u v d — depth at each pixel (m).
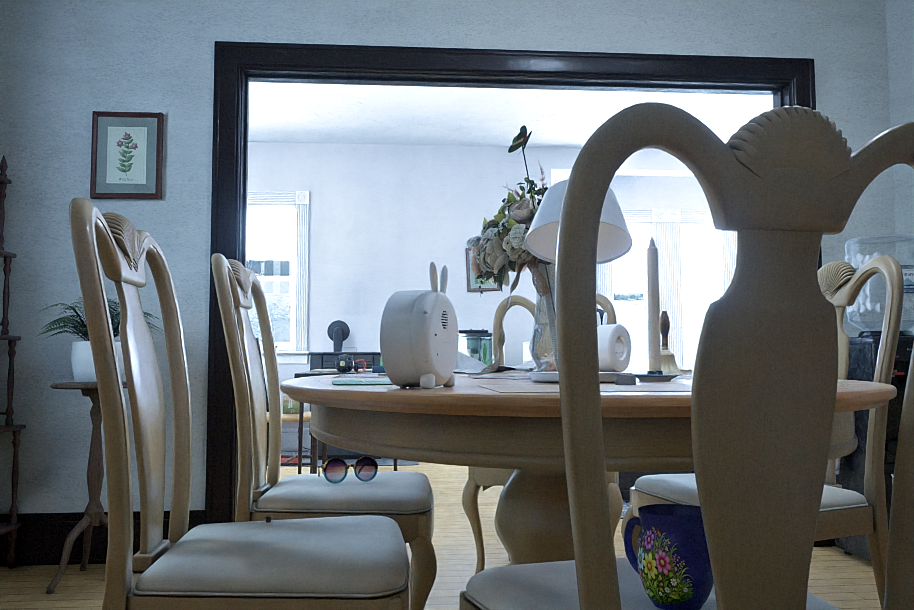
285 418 4.967
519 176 7.319
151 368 1.455
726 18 3.558
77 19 3.317
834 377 0.895
